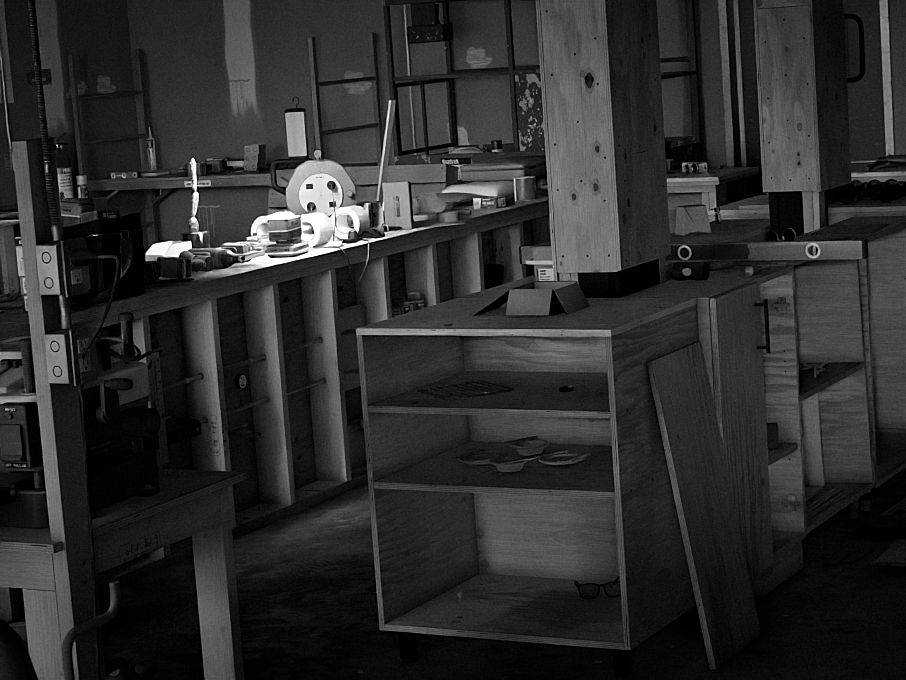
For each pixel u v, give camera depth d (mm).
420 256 9328
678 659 6170
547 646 6388
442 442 6575
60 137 14065
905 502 7801
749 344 6519
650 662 6160
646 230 6600
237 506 8295
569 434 6561
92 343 4526
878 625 6359
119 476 4889
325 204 9094
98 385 4813
